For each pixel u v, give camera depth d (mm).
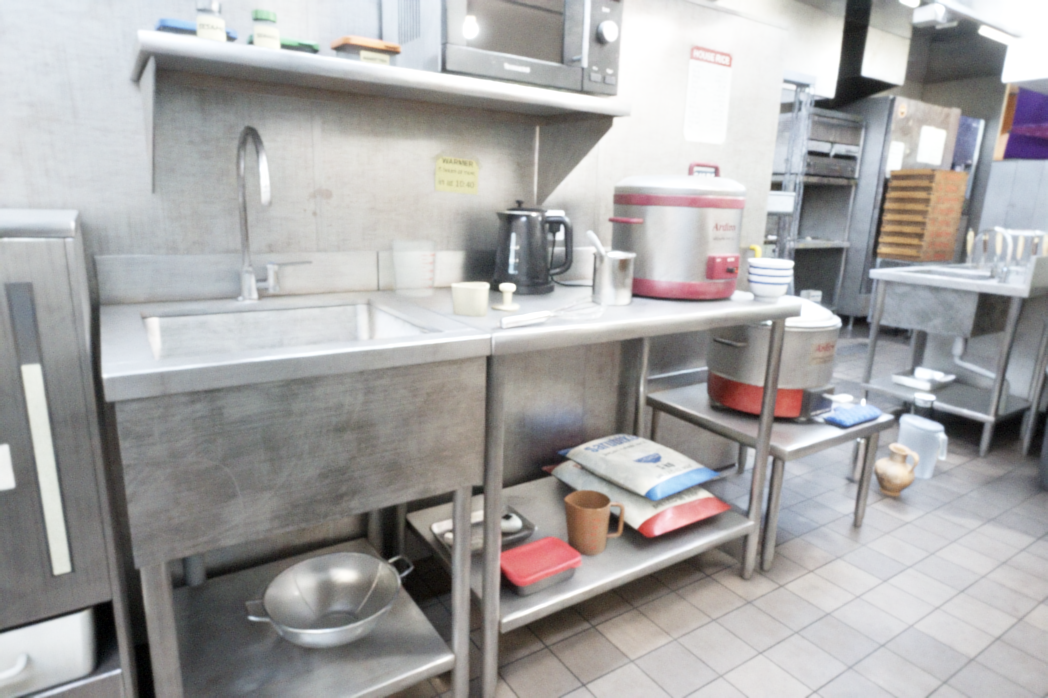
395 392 1097
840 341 5375
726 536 1783
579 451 1952
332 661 1296
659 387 2322
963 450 3014
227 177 1411
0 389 895
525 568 1484
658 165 2115
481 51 1302
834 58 4721
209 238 1417
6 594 952
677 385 2375
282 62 1088
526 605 1433
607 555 1646
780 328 1723
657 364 2318
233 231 1441
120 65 1263
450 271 1747
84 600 1012
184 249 1394
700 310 1523
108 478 1114
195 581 1479
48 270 897
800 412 2020
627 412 2284
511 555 1535
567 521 1657
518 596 1464
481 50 1303
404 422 1119
